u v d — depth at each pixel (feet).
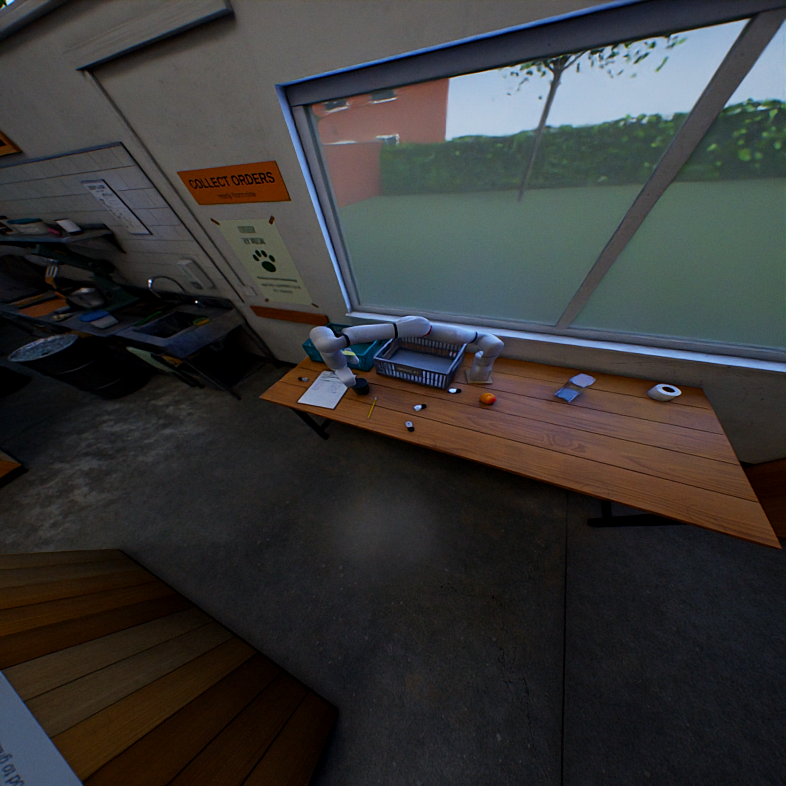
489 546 4.435
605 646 3.471
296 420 6.960
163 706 2.443
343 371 2.892
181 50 2.572
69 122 3.712
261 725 2.644
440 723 3.120
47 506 5.686
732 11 1.587
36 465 6.559
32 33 2.905
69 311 7.349
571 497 4.916
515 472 3.075
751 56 1.684
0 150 4.612
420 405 3.958
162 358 6.052
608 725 3.011
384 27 2.015
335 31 2.119
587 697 3.172
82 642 2.750
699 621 3.570
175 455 6.428
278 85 2.585
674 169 2.205
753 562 3.988
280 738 2.593
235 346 8.978
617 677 3.268
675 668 3.282
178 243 5.167
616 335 3.716
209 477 5.887
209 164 3.510
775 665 3.234
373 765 2.944
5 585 3.063
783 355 3.164
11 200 5.965
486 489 5.162
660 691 3.160
